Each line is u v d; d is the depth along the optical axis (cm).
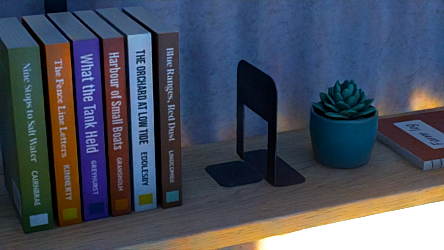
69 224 87.0
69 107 82.7
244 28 107.3
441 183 96.9
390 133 108.6
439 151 102.8
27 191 83.8
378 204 93.7
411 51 117.4
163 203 90.4
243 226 87.4
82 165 85.6
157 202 92.2
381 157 104.1
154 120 88.8
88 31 84.4
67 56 80.9
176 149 88.8
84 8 97.1
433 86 122.5
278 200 92.6
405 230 130.3
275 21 108.3
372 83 118.0
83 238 84.4
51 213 85.6
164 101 86.4
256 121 111.6
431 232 130.8
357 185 96.3
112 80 83.6
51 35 82.9
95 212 87.9
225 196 93.6
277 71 111.4
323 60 112.9
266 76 93.4
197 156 104.4
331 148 99.3
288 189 95.3
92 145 85.3
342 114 98.5
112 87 83.9
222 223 87.5
